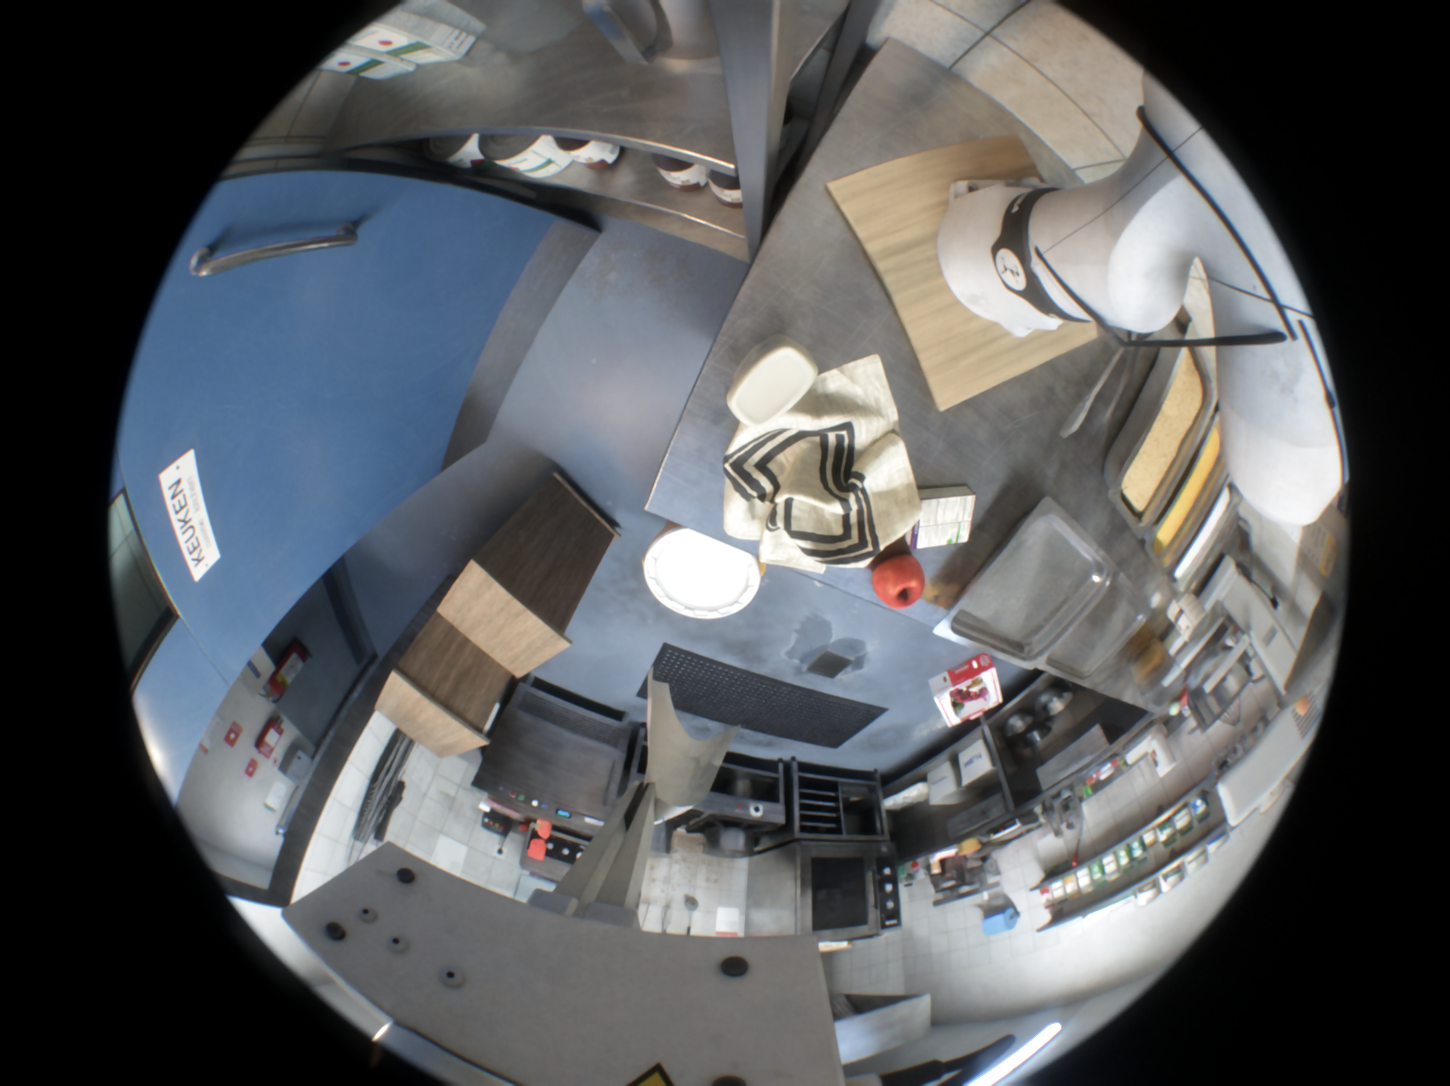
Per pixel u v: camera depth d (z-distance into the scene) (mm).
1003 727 2056
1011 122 178
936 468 433
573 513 1390
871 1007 1067
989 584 521
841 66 219
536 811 1508
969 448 415
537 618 1013
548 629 1033
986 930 1220
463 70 126
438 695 910
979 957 1147
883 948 1762
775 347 251
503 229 572
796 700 2147
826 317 355
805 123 433
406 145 317
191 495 135
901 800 2567
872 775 2801
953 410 393
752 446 427
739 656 1966
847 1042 623
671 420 1336
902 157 238
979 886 1517
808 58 164
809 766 2681
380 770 1049
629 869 98
